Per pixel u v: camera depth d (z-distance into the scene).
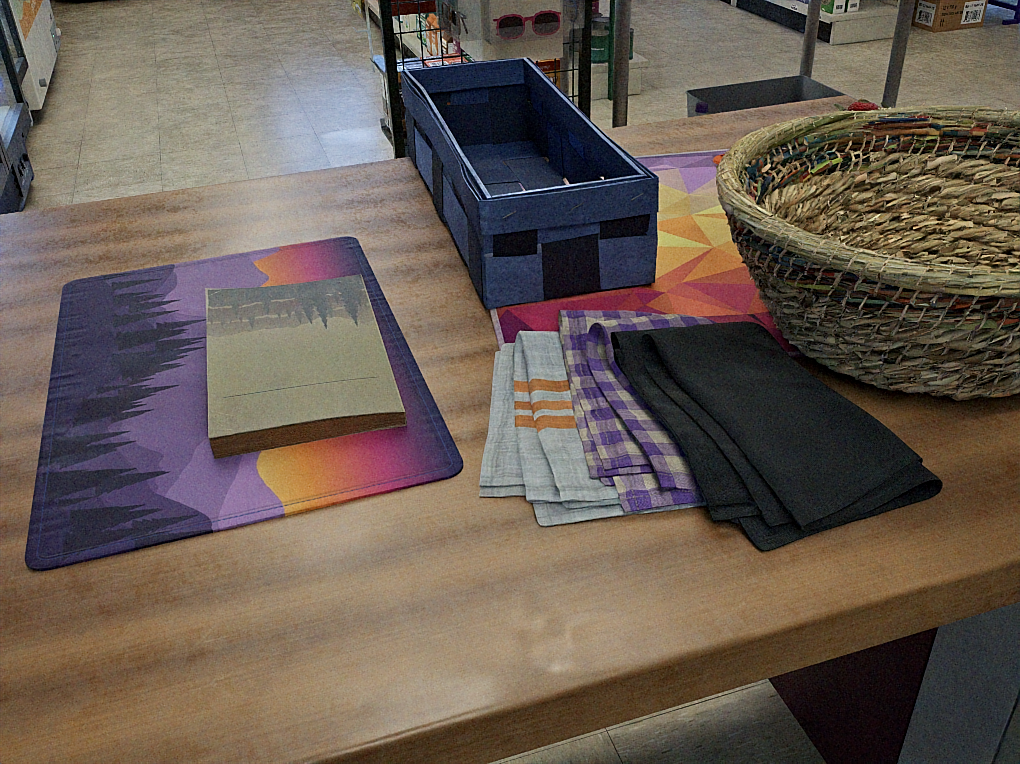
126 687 0.395
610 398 0.531
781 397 0.519
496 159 0.889
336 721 0.378
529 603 0.427
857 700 1.275
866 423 0.499
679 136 0.939
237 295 0.649
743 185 0.591
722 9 5.458
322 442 0.531
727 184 0.558
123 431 0.546
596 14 4.332
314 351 0.587
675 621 0.415
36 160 3.693
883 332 0.503
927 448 0.511
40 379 0.600
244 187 0.863
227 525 0.475
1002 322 0.468
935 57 4.483
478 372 0.590
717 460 0.477
